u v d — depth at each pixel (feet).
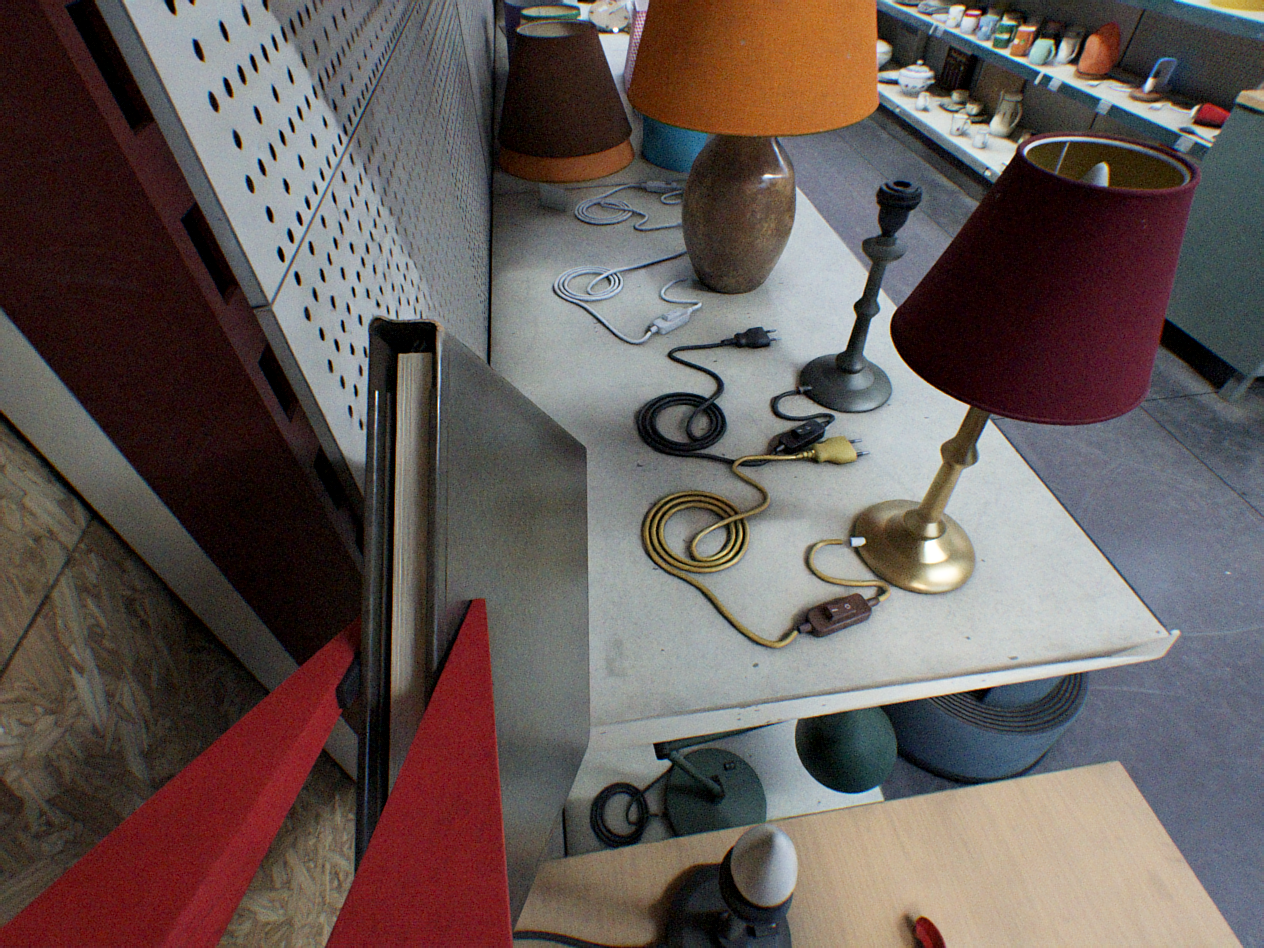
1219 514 5.874
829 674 1.651
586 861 1.753
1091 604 1.788
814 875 1.718
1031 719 3.881
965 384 1.273
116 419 0.693
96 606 0.787
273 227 0.737
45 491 0.732
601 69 3.789
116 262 0.577
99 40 0.537
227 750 0.378
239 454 0.751
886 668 1.661
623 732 1.633
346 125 1.070
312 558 0.900
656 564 1.904
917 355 1.351
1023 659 1.687
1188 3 7.211
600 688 1.632
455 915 0.285
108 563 0.815
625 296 2.995
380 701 0.465
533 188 3.902
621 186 3.871
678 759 3.012
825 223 3.515
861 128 13.402
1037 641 1.710
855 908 1.664
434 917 0.285
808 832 1.791
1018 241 1.154
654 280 3.097
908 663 1.670
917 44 13.814
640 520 2.026
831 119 2.202
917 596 1.814
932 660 1.675
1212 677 4.774
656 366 2.603
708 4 2.053
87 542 0.784
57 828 0.695
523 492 0.725
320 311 0.852
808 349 2.674
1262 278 6.406
